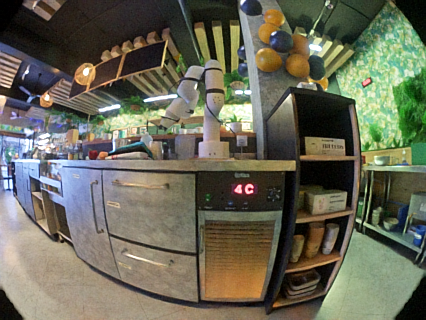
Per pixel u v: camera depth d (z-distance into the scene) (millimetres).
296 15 1342
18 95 1481
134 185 552
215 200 569
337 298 402
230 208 560
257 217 554
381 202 1079
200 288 578
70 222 689
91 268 744
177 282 570
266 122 975
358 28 891
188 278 562
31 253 451
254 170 536
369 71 1219
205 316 533
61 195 711
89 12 977
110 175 626
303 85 654
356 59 1439
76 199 672
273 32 722
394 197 824
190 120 2749
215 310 583
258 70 996
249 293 550
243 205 554
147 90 3836
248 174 554
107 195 628
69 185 685
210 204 571
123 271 617
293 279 582
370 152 1402
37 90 2251
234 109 4900
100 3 911
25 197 924
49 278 375
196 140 1291
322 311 364
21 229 617
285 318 428
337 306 337
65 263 642
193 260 561
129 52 1811
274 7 969
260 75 994
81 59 2071
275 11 779
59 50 1389
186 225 568
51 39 998
